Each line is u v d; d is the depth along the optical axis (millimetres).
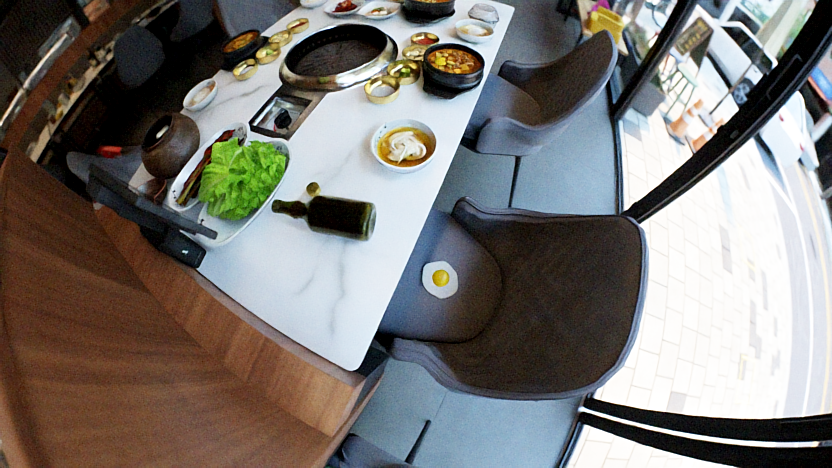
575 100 674
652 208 961
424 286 710
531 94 1043
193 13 1498
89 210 411
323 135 589
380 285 455
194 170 507
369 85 628
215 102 670
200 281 401
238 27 1157
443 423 935
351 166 552
